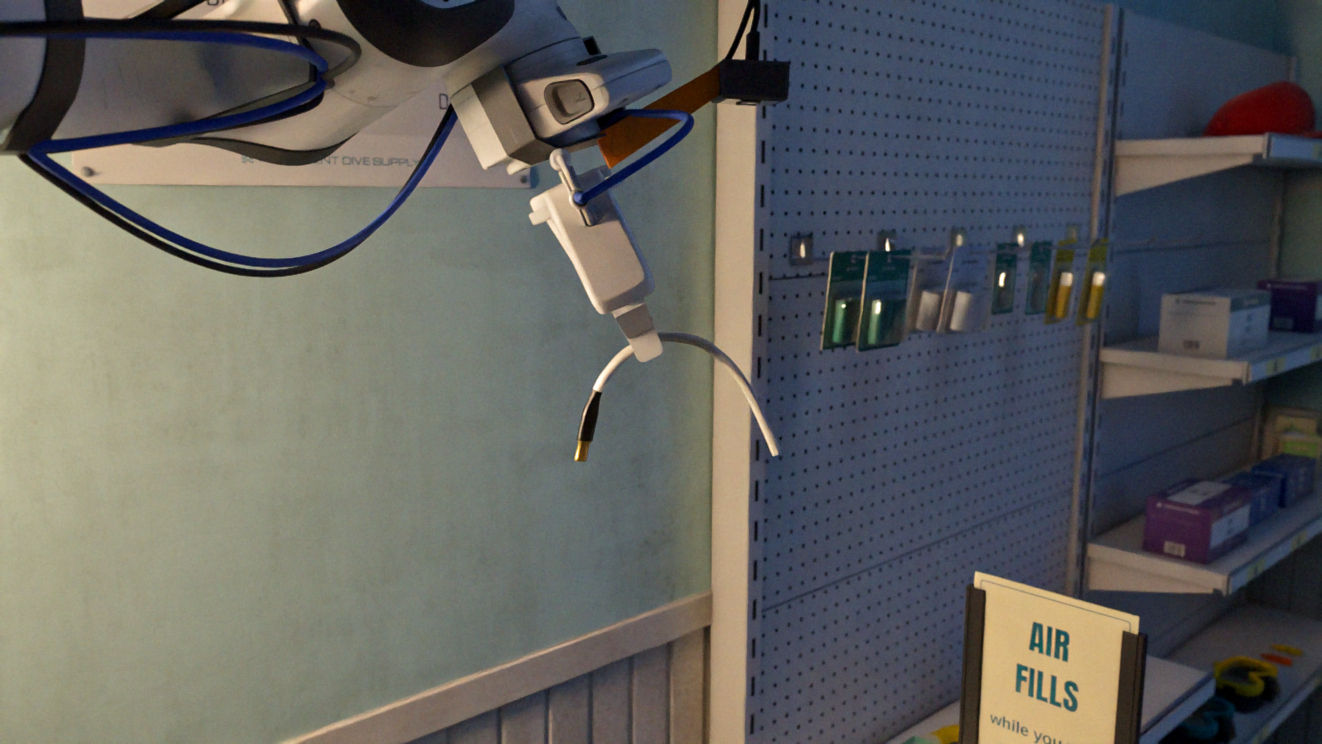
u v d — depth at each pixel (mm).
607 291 579
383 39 531
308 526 964
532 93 605
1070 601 793
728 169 1251
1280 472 2180
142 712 881
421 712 1063
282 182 908
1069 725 805
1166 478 2220
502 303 1081
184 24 332
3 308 778
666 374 1253
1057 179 1744
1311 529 2092
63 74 422
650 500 1260
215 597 912
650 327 666
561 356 1142
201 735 918
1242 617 2552
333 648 995
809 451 1373
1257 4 2401
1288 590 2593
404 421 1019
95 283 819
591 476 1191
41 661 824
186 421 878
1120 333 1981
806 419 1361
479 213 1049
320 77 535
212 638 915
